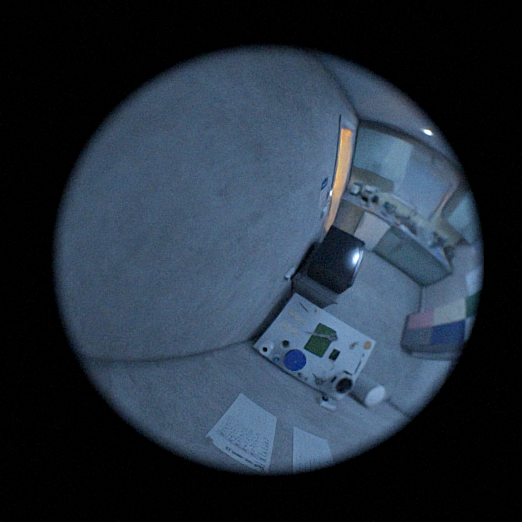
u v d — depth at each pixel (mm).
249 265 408
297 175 354
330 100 188
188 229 178
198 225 191
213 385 271
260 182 253
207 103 64
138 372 107
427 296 989
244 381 407
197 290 261
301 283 1133
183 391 164
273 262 568
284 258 669
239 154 168
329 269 808
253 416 198
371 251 1995
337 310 1605
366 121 633
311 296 1232
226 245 277
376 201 1456
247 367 564
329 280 885
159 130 53
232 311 474
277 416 233
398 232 1227
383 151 739
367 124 664
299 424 200
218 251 265
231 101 80
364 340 765
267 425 169
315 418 252
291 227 536
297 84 92
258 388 400
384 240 1552
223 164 159
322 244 927
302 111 174
